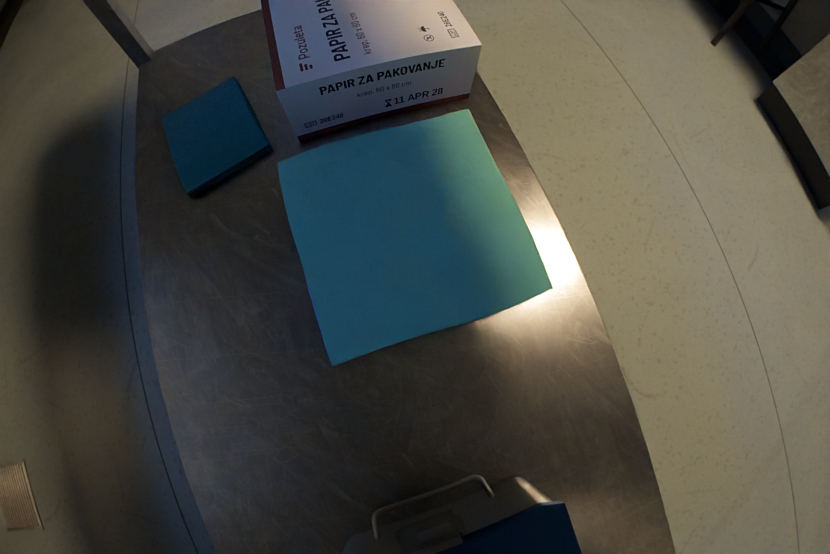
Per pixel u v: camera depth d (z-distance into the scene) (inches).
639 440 16.79
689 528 22.94
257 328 17.46
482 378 17.40
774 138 34.84
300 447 16.11
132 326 25.37
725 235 30.23
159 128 20.28
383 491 15.78
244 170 19.65
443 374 17.37
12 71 32.92
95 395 23.59
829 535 21.71
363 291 16.17
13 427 21.72
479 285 16.53
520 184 20.18
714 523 22.99
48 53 33.61
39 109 30.86
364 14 17.29
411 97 19.82
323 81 16.24
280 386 16.81
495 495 14.56
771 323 28.11
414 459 16.26
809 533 22.03
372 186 17.49
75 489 21.16
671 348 27.06
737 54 38.92
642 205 30.34
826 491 23.28
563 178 30.48
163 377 16.47
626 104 33.46
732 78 37.02
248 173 19.61
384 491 15.78
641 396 25.95
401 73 17.55
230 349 17.11
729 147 33.37
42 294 25.32
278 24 16.95
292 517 15.16
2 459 20.63
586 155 31.30
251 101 20.95
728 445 24.92
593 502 15.89
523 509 12.28
